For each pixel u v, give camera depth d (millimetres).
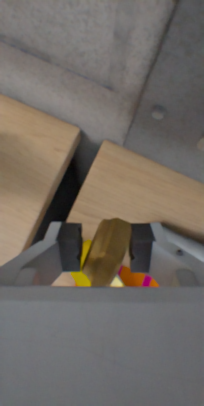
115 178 321
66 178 496
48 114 328
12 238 305
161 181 324
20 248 305
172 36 123
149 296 53
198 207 323
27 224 308
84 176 645
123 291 55
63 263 94
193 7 106
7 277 69
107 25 147
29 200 312
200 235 318
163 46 132
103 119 274
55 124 325
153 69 152
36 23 172
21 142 320
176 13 112
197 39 119
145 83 184
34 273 70
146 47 151
